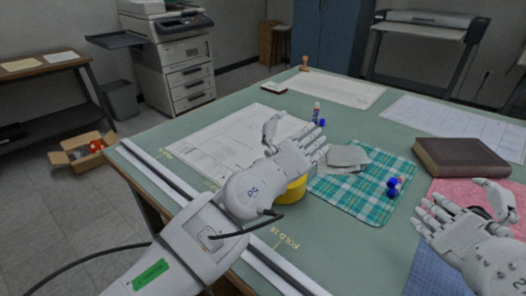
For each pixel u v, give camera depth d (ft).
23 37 6.958
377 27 7.248
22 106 7.500
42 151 7.525
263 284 1.500
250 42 13.486
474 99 9.363
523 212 1.916
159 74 7.948
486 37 8.397
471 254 0.936
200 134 2.817
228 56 12.714
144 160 2.362
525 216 1.886
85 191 6.201
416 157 2.484
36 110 7.784
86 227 5.353
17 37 6.871
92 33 8.102
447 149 2.342
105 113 7.834
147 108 9.764
